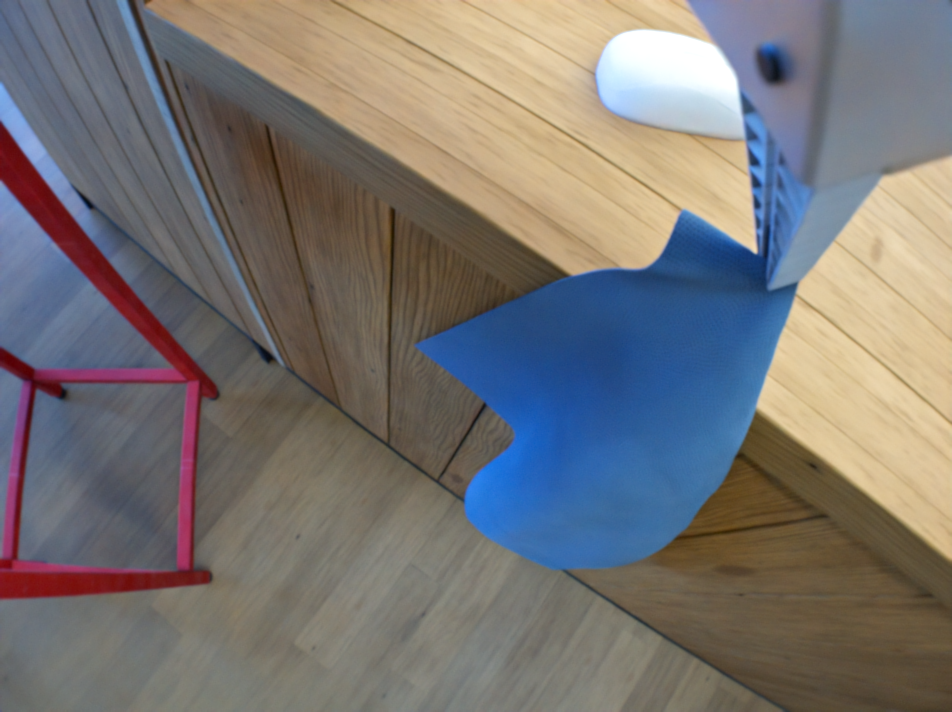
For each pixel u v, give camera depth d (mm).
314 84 298
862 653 438
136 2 314
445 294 382
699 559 494
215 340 1116
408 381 597
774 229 161
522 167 295
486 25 335
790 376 272
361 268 435
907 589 303
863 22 52
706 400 249
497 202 284
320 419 1091
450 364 469
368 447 1085
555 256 277
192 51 316
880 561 300
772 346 219
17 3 449
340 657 932
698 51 302
